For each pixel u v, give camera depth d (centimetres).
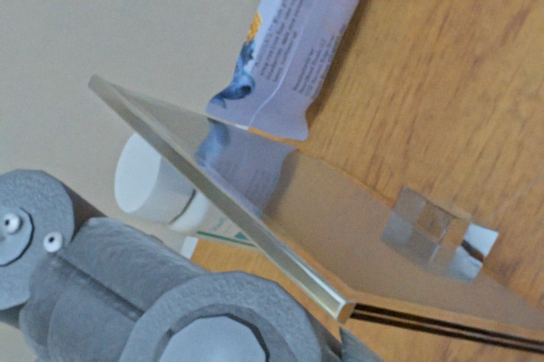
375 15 40.6
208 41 46.1
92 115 44.3
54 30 41.5
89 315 9.2
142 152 34.3
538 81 32.2
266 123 40.8
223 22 46.1
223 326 8.3
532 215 31.0
